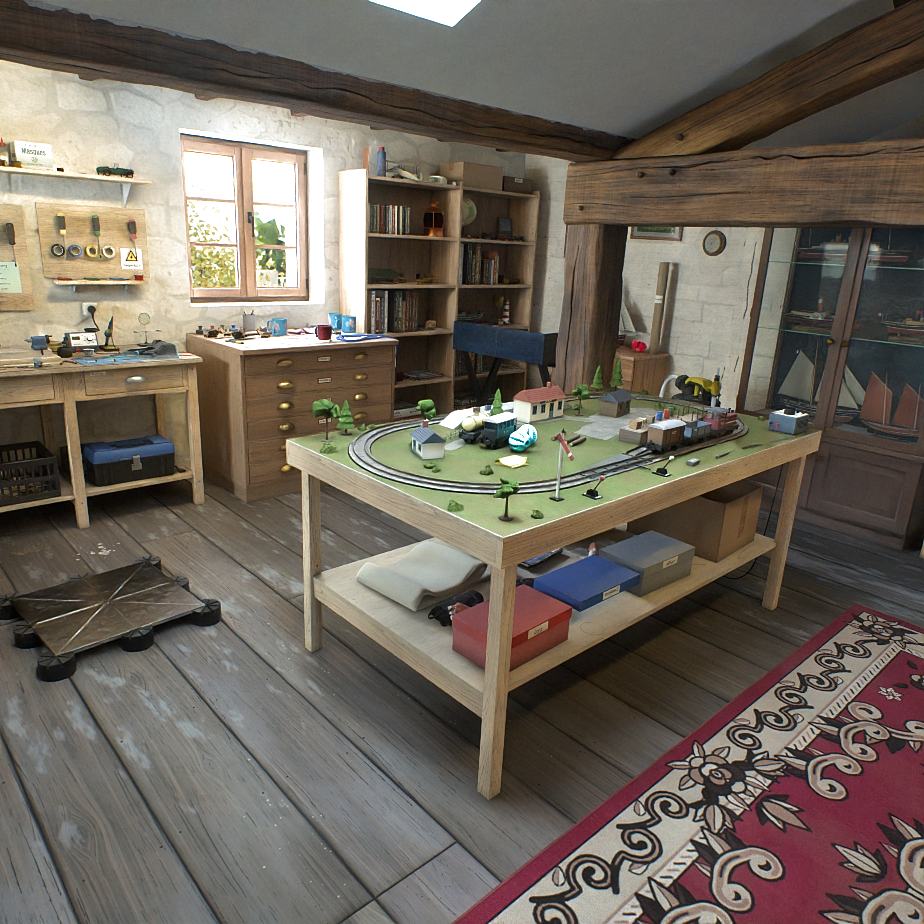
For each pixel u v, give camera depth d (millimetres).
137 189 3771
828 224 2478
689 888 1644
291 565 3180
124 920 1511
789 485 2838
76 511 3445
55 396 3237
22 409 3668
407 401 5364
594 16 2138
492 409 2552
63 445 3841
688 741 2142
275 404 3839
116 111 3617
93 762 1952
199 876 1623
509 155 5477
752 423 2856
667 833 1798
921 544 3770
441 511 1769
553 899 1601
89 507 3725
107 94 3575
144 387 3492
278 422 3878
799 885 1667
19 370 3092
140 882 1601
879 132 3766
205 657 2460
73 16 1669
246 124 4071
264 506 3855
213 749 2024
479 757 1886
